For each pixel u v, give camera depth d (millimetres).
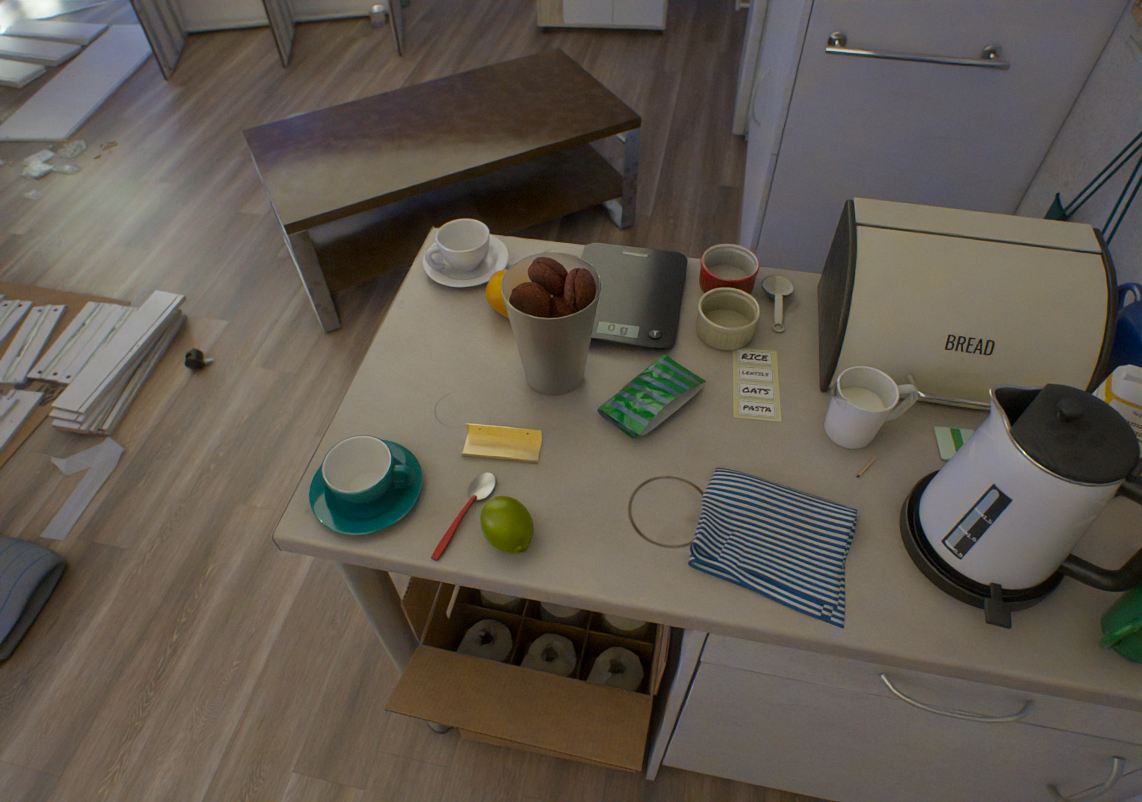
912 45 1458
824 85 1558
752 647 872
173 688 1642
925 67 1485
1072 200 1432
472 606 1340
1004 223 953
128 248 2685
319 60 3641
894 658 766
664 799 1483
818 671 888
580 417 969
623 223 2669
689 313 1093
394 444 926
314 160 2234
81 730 1584
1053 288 895
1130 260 1211
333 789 1504
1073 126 1468
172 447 2084
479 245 1108
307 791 1502
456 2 4072
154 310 2329
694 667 962
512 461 925
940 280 913
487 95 2475
